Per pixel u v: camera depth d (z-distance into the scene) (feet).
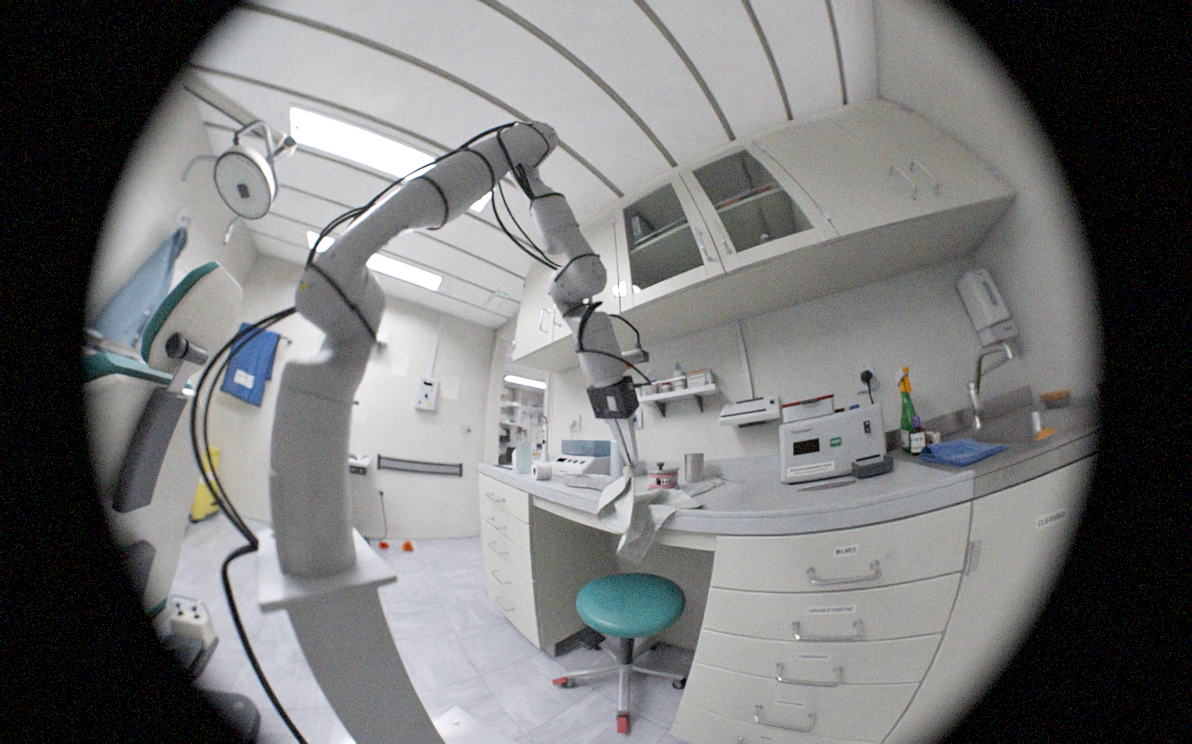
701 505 1.223
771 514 0.798
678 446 2.730
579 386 4.214
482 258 4.467
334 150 0.980
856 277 1.294
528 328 3.903
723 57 0.728
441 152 1.931
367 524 3.243
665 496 1.498
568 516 1.804
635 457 1.447
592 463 2.629
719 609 0.736
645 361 1.650
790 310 2.046
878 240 0.793
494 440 6.667
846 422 0.990
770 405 1.872
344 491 0.388
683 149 2.156
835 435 1.034
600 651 1.641
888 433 0.966
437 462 5.347
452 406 6.145
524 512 2.145
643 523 1.218
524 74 1.138
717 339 2.679
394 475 4.323
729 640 0.582
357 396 4.022
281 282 2.190
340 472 0.389
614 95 1.514
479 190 0.779
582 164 2.566
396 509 4.036
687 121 1.716
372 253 0.471
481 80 1.090
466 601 2.387
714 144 1.959
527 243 4.196
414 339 5.567
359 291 0.480
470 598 2.511
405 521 4.096
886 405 1.065
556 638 1.650
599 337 1.222
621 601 1.486
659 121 1.794
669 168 2.514
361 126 0.944
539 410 17.883
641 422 3.152
